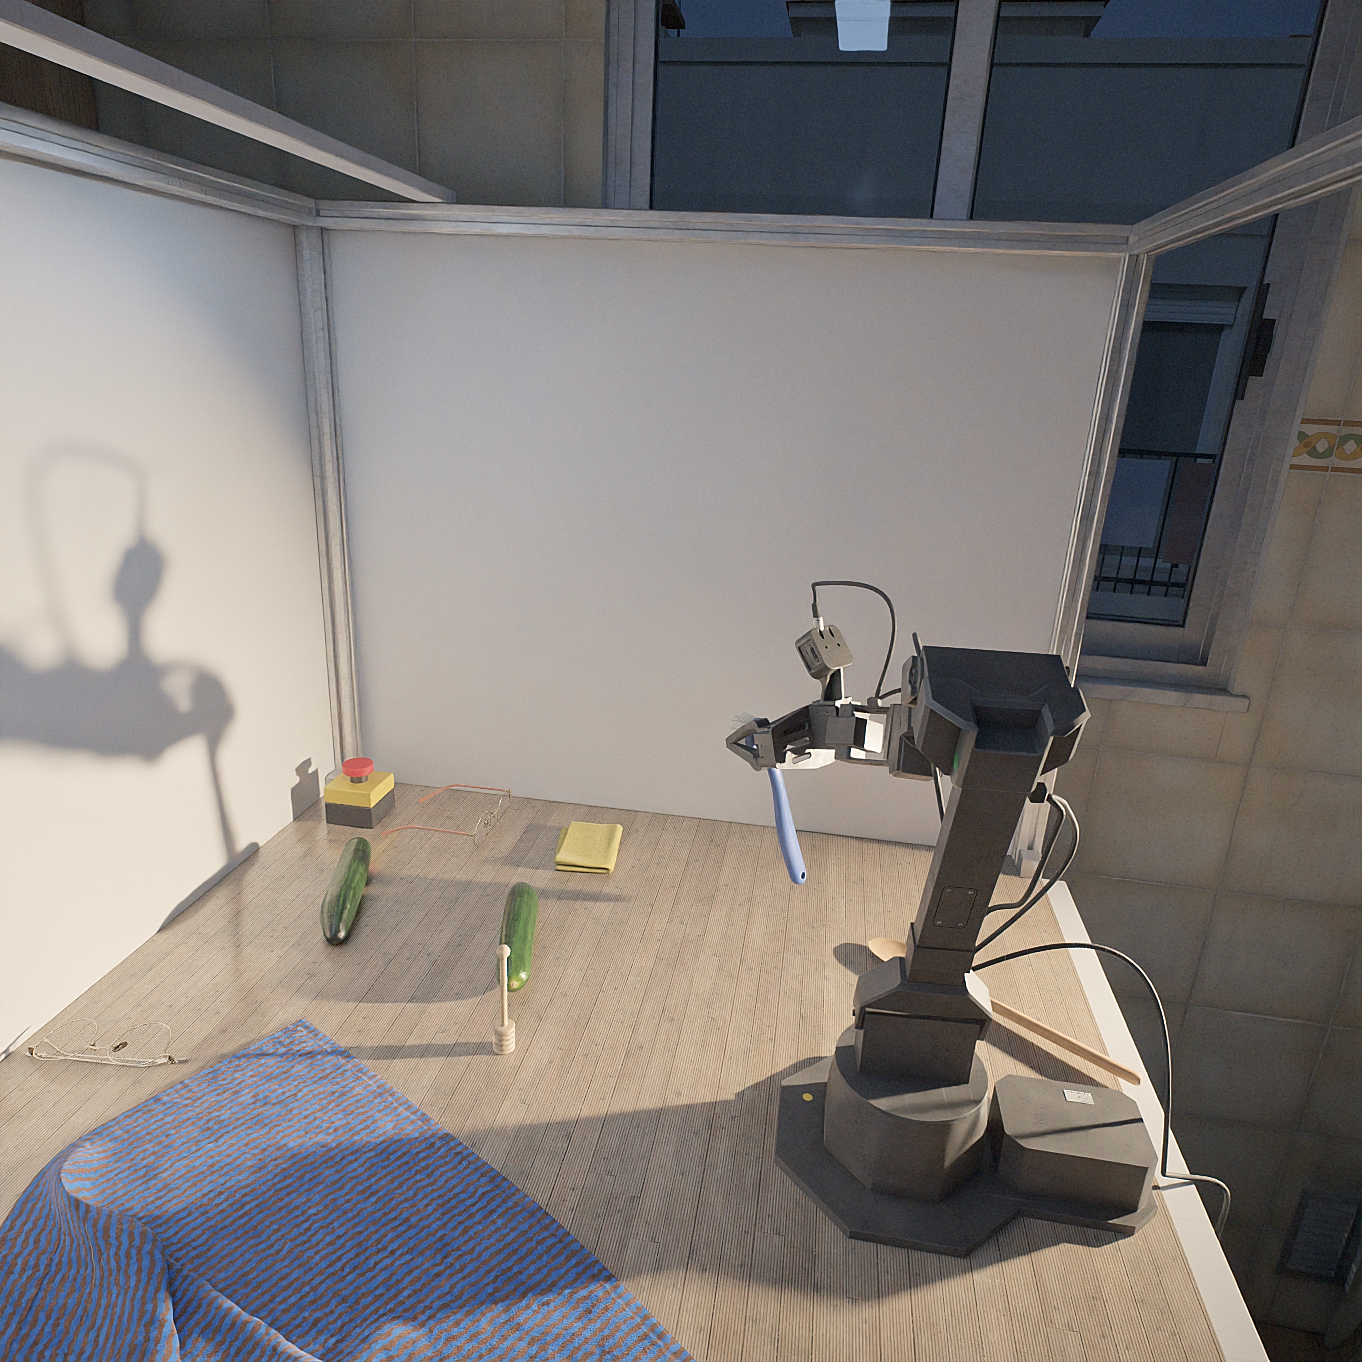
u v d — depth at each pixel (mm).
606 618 1282
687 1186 753
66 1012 908
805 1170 762
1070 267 1065
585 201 1250
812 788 1313
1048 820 1405
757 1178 764
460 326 1191
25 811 843
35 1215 698
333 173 1295
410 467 1259
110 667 928
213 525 1062
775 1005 970
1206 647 1340
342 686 1344
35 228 795
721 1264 690
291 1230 697
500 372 1201
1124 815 1382
